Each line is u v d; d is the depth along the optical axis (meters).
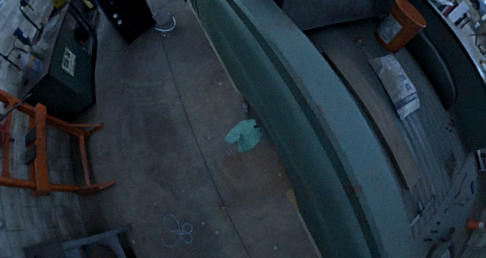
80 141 1.537
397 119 0.910
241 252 1.382
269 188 1.555
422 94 0.967
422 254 0.629
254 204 1.514
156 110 1.777
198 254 1.370
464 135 0.866
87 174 1.434
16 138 0.832
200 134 1.702
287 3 0.682
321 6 0.766
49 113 1.360
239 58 0.761
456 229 0.636
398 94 0.866
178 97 1.819
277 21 0.538
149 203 1.500
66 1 1.486
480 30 3.704
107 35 2.179
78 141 1.663
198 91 1.838
